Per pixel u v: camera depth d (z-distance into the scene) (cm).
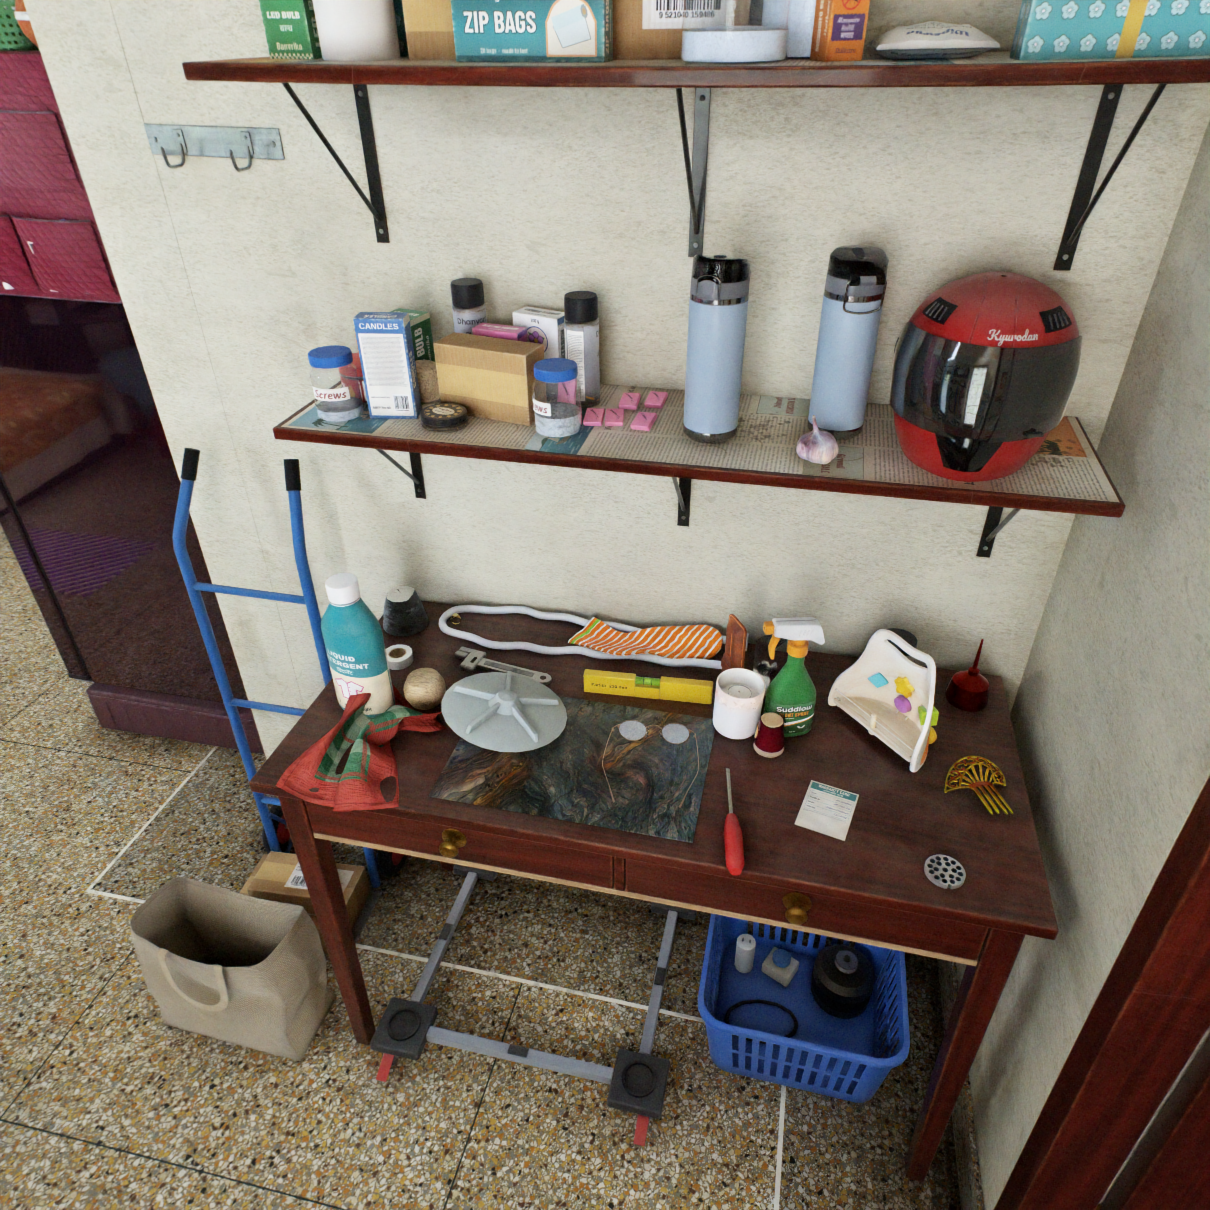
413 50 113.7
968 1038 136.4
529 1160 165.5
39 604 244.2
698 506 158.3
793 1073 172.1
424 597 185.1
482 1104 173.9
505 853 138.7
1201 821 91.1
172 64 138.1
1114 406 131.8
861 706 150.6
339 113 136.1
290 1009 173.9
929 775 139.5
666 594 170.3
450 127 133.3
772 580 163.1
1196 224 111.6
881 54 102.6
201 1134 170.4
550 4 104.0
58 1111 174.6
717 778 139.2
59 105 145.8
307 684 208.1
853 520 152.8
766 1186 161.7
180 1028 187.0
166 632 238.6
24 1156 168.1
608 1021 187.7
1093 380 131.7
